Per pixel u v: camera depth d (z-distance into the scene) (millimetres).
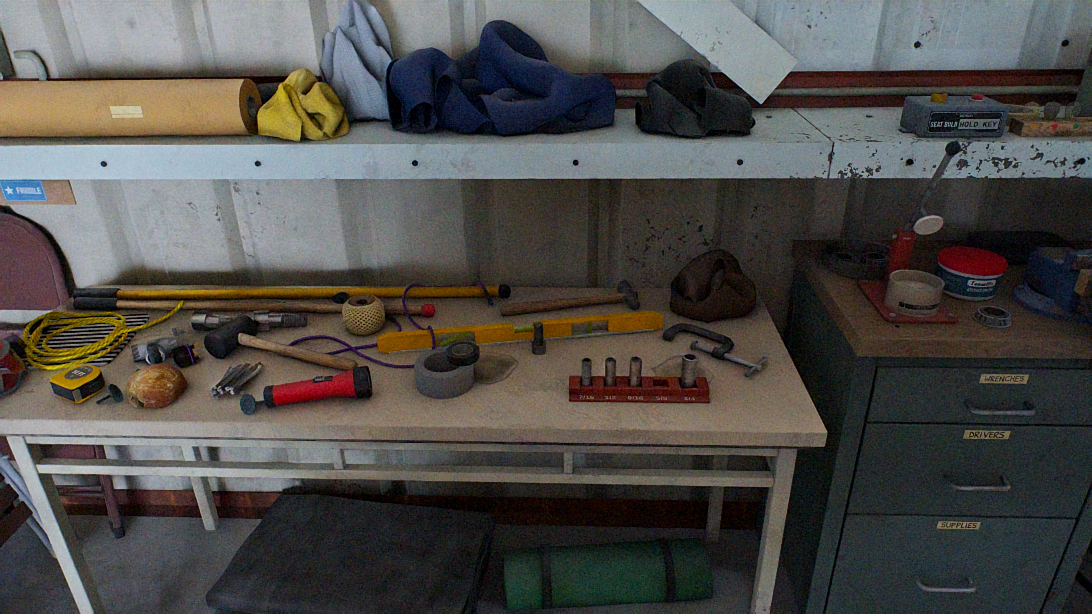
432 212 1798
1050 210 1716
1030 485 1463
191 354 1493
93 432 1343
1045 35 1567
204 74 1698
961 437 1420
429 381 1363
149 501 2251
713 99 1343
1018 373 1351
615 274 1855
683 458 2087
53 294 1885
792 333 1767
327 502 2037
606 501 2165
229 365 1498
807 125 1460
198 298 1758
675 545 1901
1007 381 1359
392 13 1594
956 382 1366
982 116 1333
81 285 1930
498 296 1766
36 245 1843
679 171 1378
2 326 2006
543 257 1833
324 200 1792
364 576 1797
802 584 1675
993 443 1422
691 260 1818
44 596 1949
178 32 1631
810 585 1612
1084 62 1568
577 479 1388
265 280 1897
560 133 1434
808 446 1282
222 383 1396
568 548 1904
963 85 1598
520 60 1403
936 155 1342
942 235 1762
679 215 1771
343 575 1803
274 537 1921
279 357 1523
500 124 1399
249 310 1698
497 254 1835
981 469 1451
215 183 1792
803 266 1644
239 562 1853
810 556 1612
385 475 1406
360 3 1486
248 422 1319
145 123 1415
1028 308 1388
